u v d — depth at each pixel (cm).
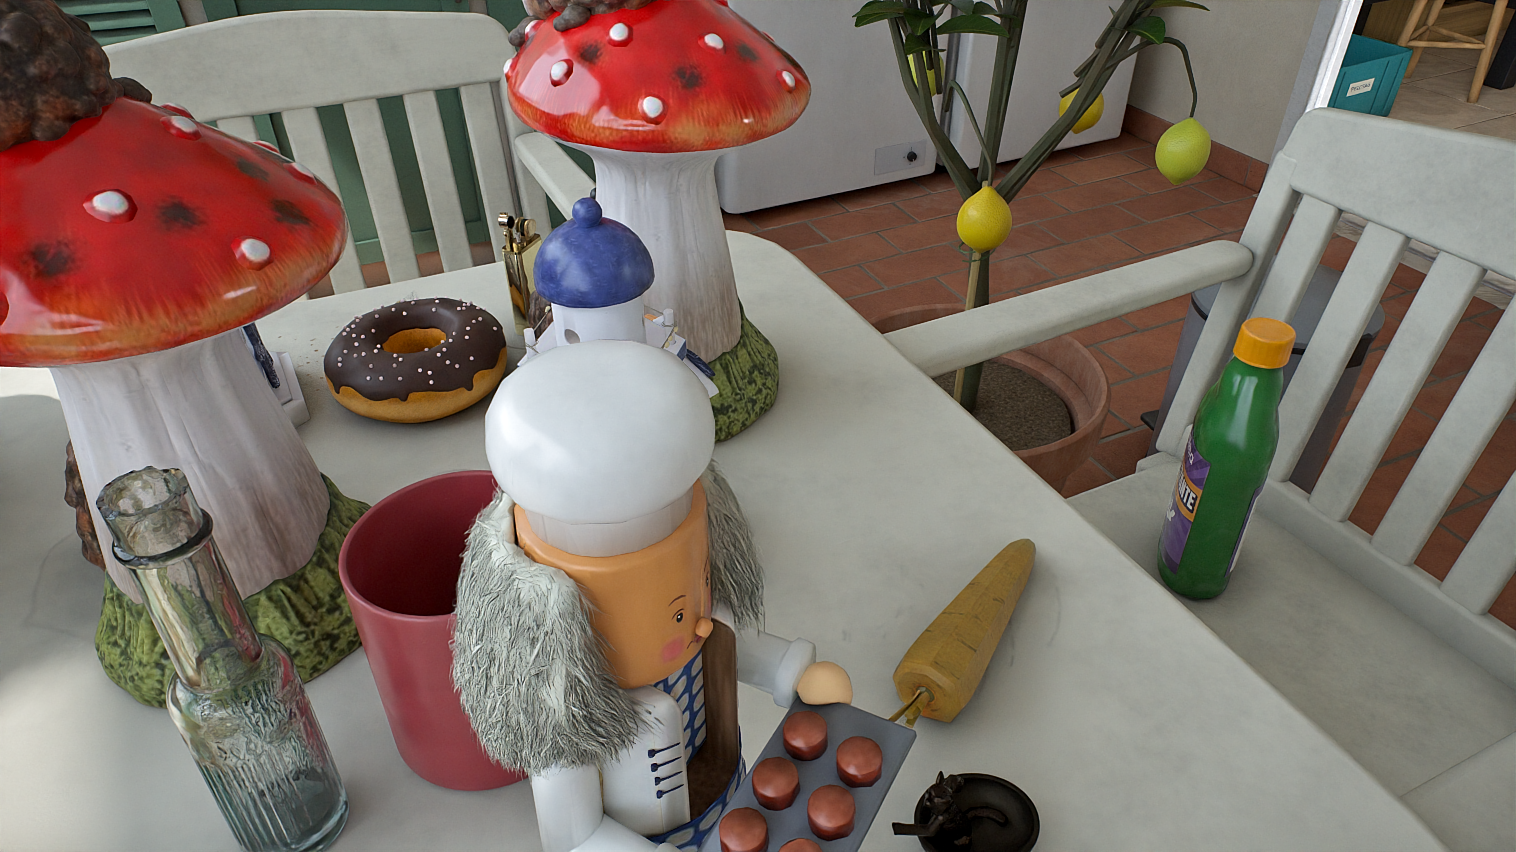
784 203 250.9
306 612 44.2
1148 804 39.8
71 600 48.8
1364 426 90.3
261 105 108.8
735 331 58.3
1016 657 45.6
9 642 46.7
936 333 84.3
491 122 120.0
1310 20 241.2
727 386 57.9
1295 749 41.8
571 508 20.7
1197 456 84.1
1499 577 82.9
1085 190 267.0
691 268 54.2
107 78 34.2
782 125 48.6
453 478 40.8
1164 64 282.3
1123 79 274.7
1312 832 38.9
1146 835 38.7
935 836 37.9
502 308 70.9
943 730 42.5
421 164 118.5
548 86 46.7
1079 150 289.2
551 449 20.4
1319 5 238.3
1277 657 85.5
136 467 39.0
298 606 43.9
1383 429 89.0
